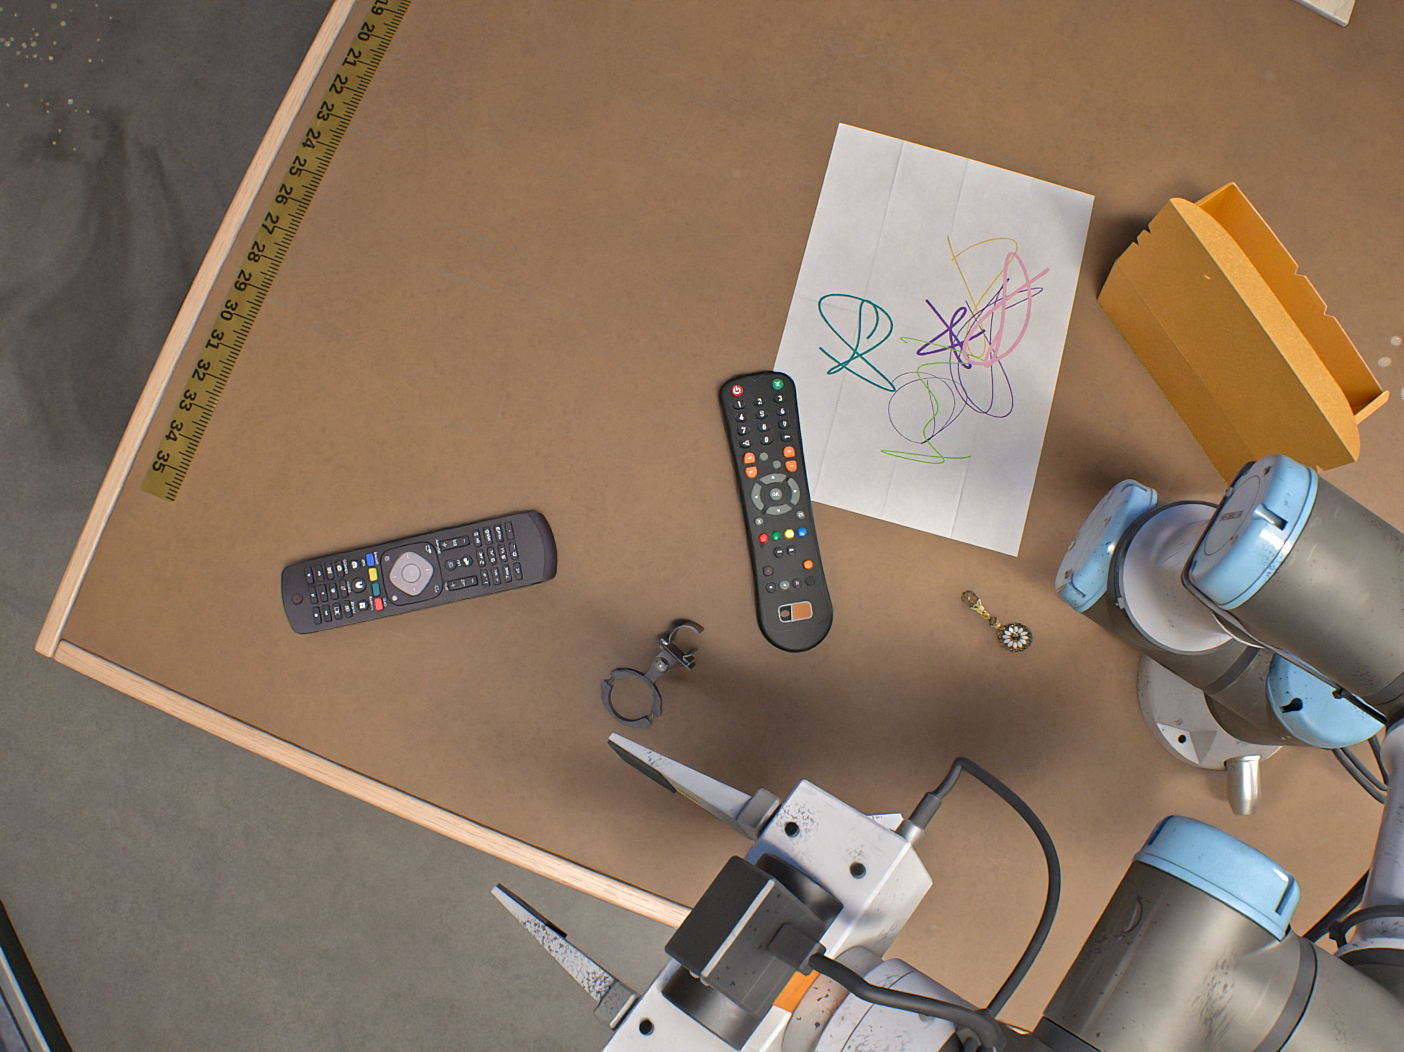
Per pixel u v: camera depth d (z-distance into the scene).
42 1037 1.614
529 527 0.964
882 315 1.014
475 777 0.959
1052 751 0.966
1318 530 0.555
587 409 1.000
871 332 1.011
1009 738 0.967
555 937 0.560
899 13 1.053
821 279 1.017
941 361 1.009
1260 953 0.443
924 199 1.028
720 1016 0.489
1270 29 1.058
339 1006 1.686
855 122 1.037
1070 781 0.963
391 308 1.010
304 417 0.997
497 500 0.989
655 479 0.993
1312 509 0.557
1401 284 1.025
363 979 1.692
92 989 1.682
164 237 1.840
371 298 1.012
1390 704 0.569
